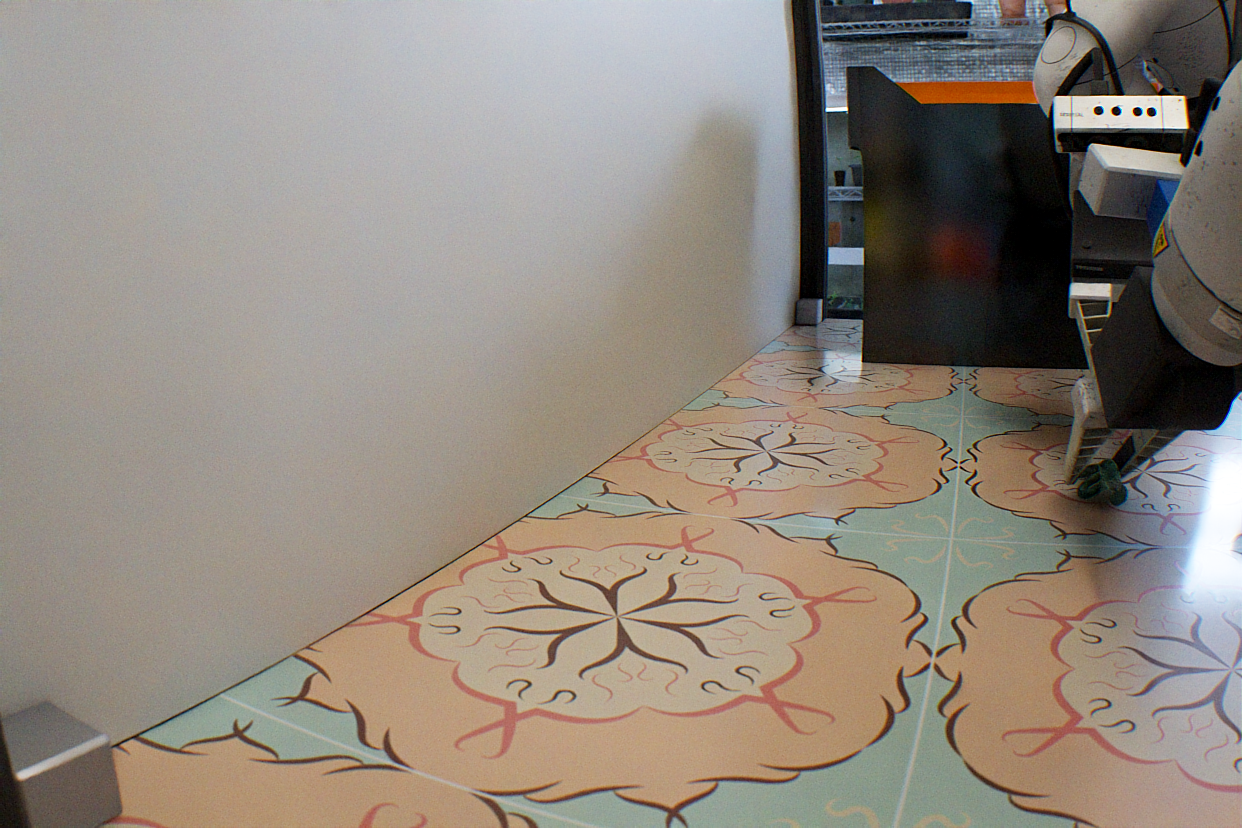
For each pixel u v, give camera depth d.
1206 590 0.227
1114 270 0.401
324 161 0.307
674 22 0.603
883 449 0.484
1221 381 0.255
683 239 0.615
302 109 0.298
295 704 0.262
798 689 0.244
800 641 0.276
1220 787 0.125
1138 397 0.284
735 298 0.738
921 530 0.355
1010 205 0.651
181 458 0.257
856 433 0.523
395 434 0.342
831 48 2.614
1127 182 0.306
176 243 0.256
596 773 0.216
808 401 0.617
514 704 0.258
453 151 0.371
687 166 0.621
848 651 0.262
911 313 0.707
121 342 0.240
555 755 0.227
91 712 0.227
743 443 0.528
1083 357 0.612
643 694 0.257
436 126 0.361
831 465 0.467
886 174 0.714
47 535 0.219
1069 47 0.448
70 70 0.225
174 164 0.255
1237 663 0.174
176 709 0.253
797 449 0.504
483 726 0.246
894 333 0.716
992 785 0.170
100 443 0.234
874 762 0.196
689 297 0.629
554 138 0.446
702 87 0.654
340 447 0.316
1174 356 0.262
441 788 0.215
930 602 0.285
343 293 0.316
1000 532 0.335
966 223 0.674
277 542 0.290
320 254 0.306
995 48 2.291
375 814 0.204
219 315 0.270
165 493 0.252
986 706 0.208
